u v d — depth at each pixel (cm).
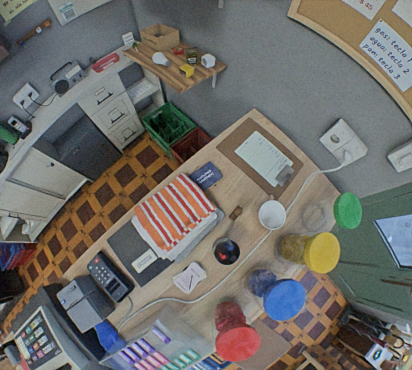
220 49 62.5
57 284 46.7
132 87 129.9
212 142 65.7
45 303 37.5
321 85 42.5
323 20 25.0
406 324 49.9
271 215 57.8
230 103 89.3
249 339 30.7
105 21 67.6
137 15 75.2
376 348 65.5
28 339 28.2
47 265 131.9
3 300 79.3
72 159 115.5
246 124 68.1
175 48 69.3
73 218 147.4
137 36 93.9
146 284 51.7
